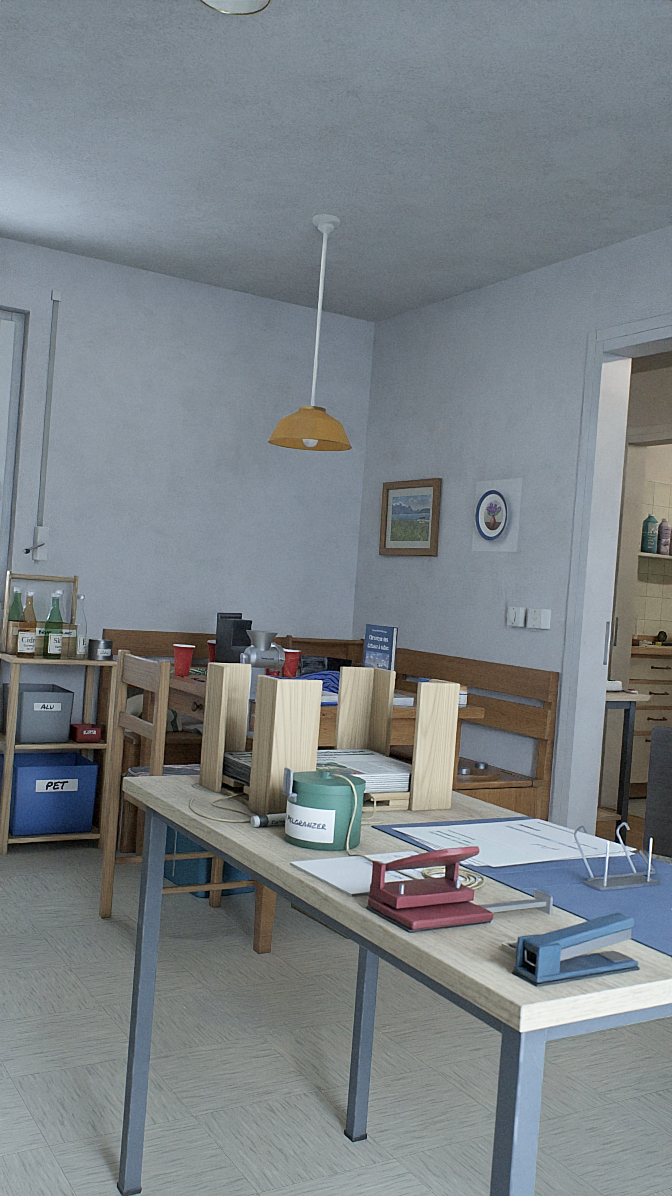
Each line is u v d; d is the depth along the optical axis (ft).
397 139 10.084
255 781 5.608
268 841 4.995
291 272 14.647
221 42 8.506
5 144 10.910
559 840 5.391
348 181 11.216
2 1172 6.348
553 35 8.030
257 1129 7.066
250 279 15.137
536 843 5.286
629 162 10.212
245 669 6.318
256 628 16.210
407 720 11.158
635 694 13.603
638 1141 7.285
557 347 13.272
